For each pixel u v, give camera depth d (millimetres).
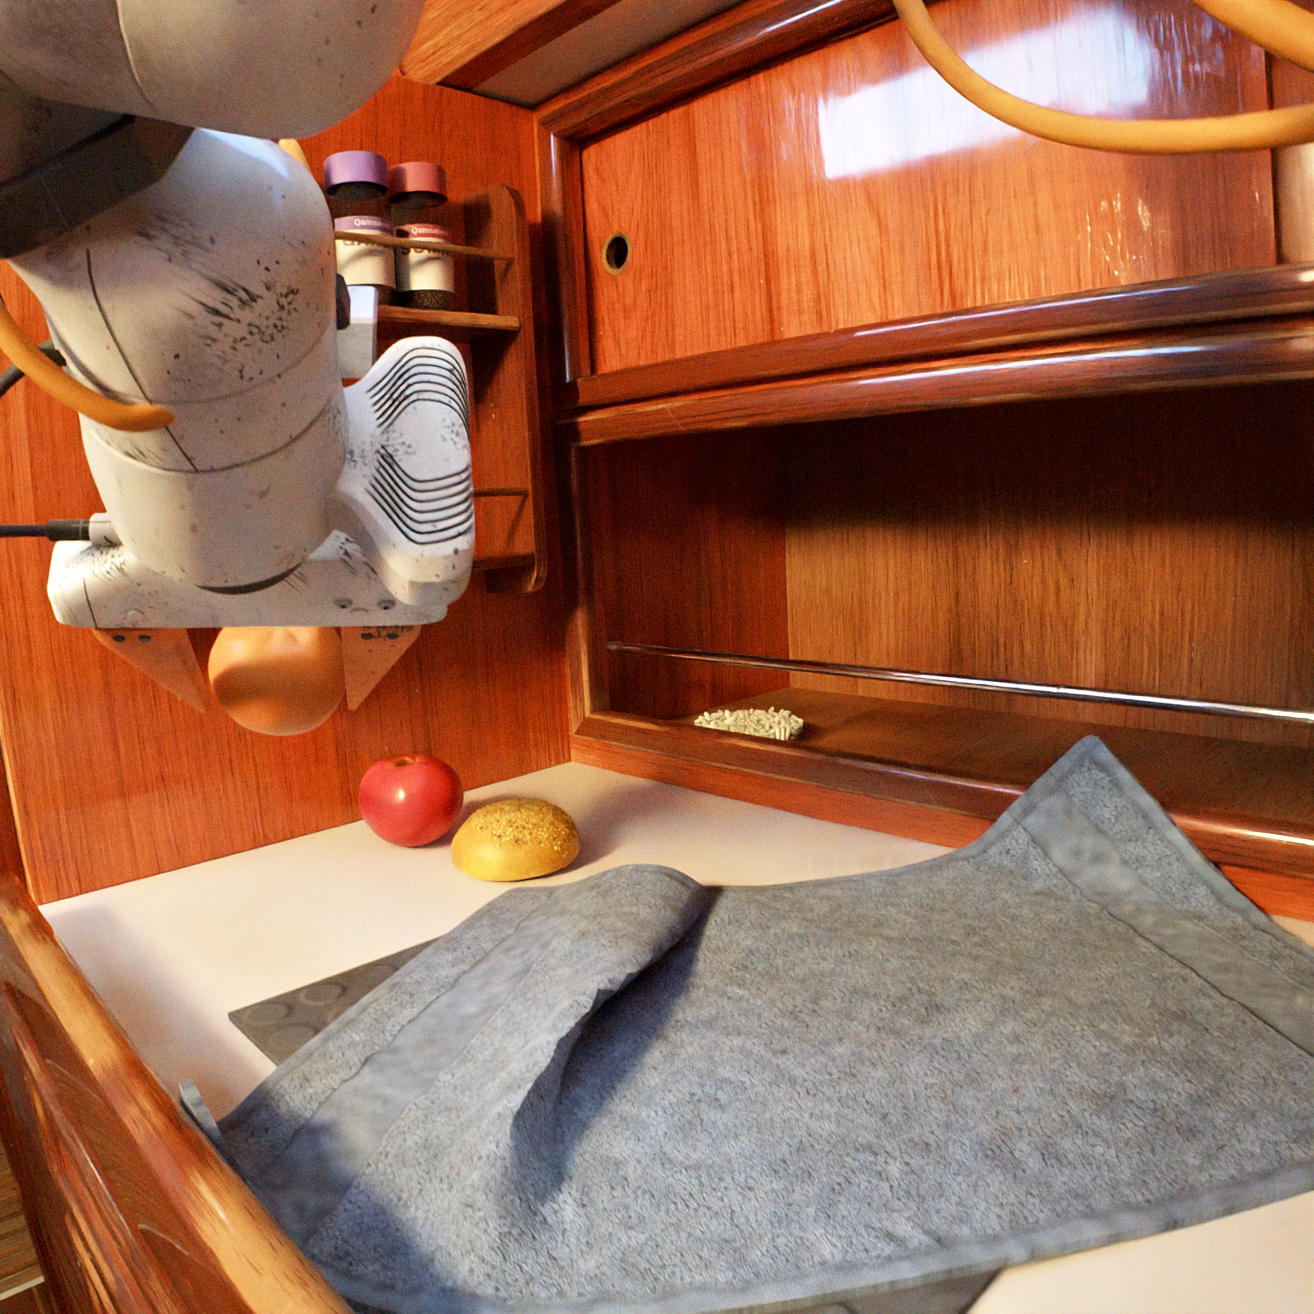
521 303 654
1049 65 453
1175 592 703
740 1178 275
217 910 517
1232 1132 273
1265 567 652
